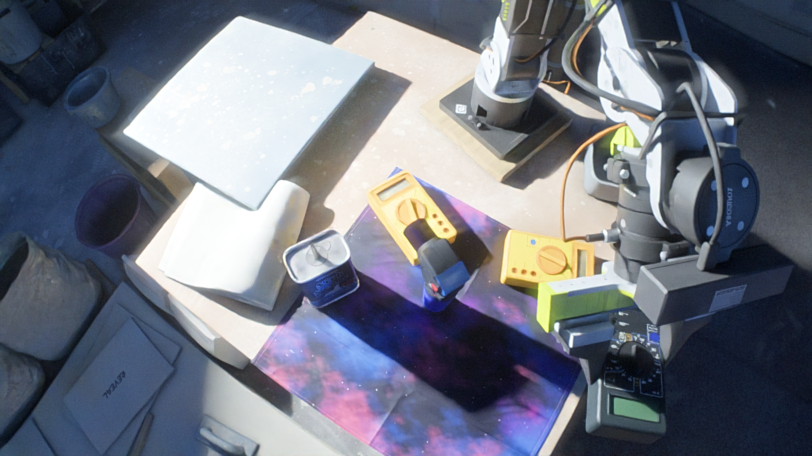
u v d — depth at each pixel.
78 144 1.729
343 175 0.688
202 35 1.989
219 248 0.620
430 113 0.715
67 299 1.193
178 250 0.634
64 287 1.168
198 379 1.197
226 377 1.202
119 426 1.105
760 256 0.243
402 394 0.549
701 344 1.308
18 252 1.121
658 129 0.245
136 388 1.156
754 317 1.334
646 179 0.286
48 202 1.601
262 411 1.162
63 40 1.730
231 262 0.589
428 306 0.566
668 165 0.256
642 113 0.240
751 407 1.199
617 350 0.366
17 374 1.107
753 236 1.474
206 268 0.608
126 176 1.350
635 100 0.257
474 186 0.676
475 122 0.678
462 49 0.805
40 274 1.072
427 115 0.722
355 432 0.529
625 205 0.312
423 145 0.709
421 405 0.542
